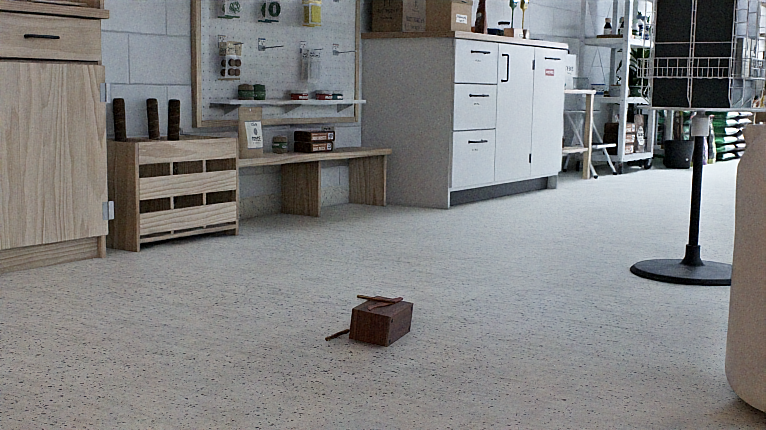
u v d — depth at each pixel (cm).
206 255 351.3
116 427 173.9
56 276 308.7
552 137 592.9
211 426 175.2
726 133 870.4
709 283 310.4
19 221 310.4
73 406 184.8
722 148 874.6
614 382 205.7
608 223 454.2
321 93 475.1
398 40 503.5
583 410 187.3
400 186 511.9
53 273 313.5
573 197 563.1
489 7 631.1
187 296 282.6
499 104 530.6
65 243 331.0
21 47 305.3
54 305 268.4
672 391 200.2
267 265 333.6
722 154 879.2
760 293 180.4
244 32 436.0
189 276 312.2
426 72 496.1
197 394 193.2
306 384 200.9
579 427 177.8
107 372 206.9
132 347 226.9
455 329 248.9
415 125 503.0
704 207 524.3
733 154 915.9
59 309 263.8
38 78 311.6
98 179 335.3
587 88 780.2
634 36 730.5
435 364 217.0
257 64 445.1
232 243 379.0
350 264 338.1
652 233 424.3
